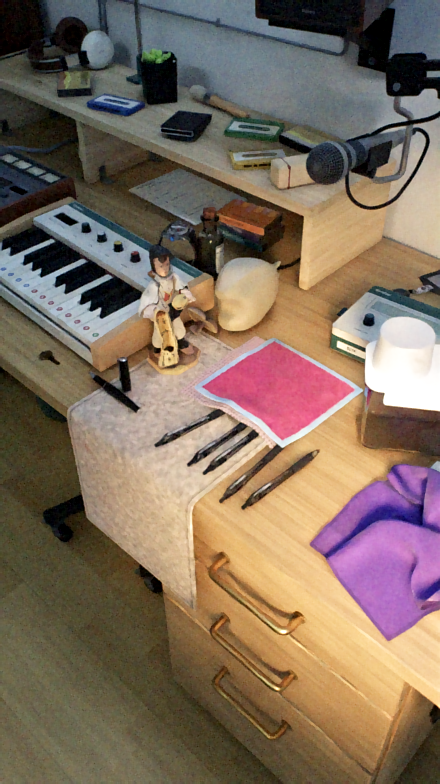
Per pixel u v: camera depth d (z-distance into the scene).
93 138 1.492
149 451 0.951
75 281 1.158
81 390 1.049
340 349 1.098
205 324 1.135
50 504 1.829
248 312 1.106
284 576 0.818
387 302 1.127
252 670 0.984
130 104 1.419
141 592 1.637
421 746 1.382
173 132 1.307
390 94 0.871
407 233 1.360
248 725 1.219
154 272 0.982
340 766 1.029
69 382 1.063
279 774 1.234
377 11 0.991
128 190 1.521
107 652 1.529
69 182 1.410
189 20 1.473
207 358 1.095
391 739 0.924
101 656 1.523
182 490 0.901
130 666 1.506
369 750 0.935
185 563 0.983
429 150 1.241
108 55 1.583
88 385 1.057
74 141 1.706
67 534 1.715
